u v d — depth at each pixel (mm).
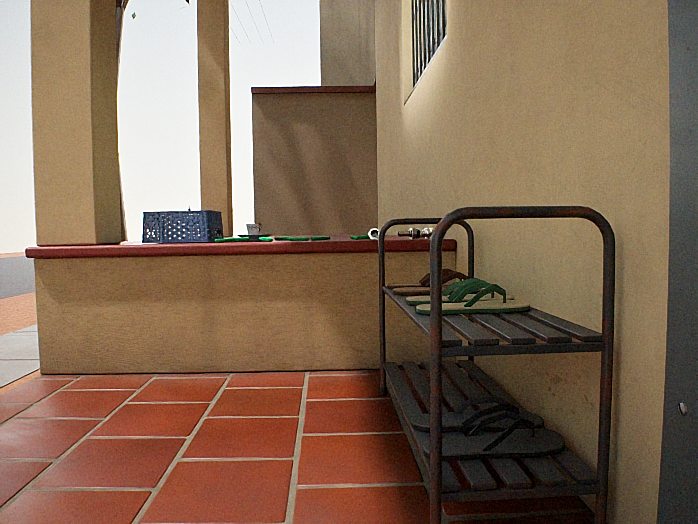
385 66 3850
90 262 1825
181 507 938
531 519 876
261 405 1504
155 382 1746
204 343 1853
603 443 799
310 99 6093
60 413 1438
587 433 914
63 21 1790
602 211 855
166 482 1035
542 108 1085
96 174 1838
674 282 561
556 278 1039
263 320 1854
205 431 1307
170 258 1832
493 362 1452
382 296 1560
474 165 1604
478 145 1556
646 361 737
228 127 4427
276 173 6135
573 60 939
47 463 1116
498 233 1392
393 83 3429
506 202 1324
